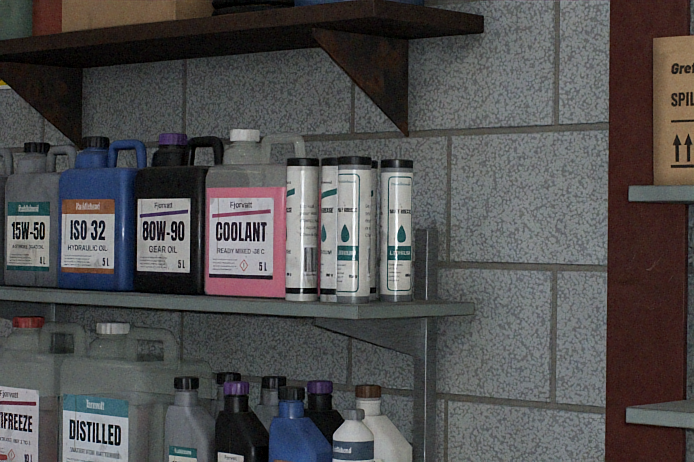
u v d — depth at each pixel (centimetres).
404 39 311.8
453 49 305.0
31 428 336.9
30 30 359.2
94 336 369.4
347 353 321.2
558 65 290.3
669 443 269.4
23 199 349.0
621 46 276.1
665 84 241.1
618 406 275.8
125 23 322.8
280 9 294.4
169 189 318.1
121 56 347.2
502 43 297.8
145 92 359.4
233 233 305.3
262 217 300.8
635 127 274.2
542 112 292.0
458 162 304.0
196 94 349.1
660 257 270.9
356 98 320.2
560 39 289.7
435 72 307.6
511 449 295.5
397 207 293.9
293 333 330.2
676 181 239.9
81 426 326.8
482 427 299.7
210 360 345.5
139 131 360.5
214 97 345.5
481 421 299.9
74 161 345.7
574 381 287.1
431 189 308.0
